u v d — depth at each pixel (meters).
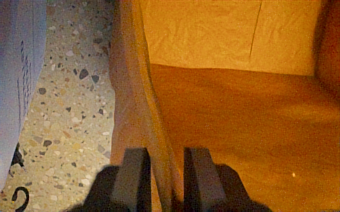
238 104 0.365
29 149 0.440
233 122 0.332
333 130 0.360
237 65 0.437
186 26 0.391
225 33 0.408
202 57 0.420
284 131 0.343
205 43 0.410
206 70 0.423
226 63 0.432
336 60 0.393
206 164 0.092
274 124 0.347
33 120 0.418
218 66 0.432
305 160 0.300
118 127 0.206
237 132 0.315
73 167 0.472
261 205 0.070
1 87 0.195
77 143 0.452
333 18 0.385
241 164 0.277
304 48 0.440
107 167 0.098
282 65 0.447
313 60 0.454
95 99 0.422
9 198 0.476
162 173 0.068
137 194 0.074
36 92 0.398
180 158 0.275
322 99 0.411
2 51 0.191
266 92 0.412
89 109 0.428
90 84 0.409
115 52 0.381
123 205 0.067
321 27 0.427
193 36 0.400
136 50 0.052
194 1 0.374
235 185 0.091
